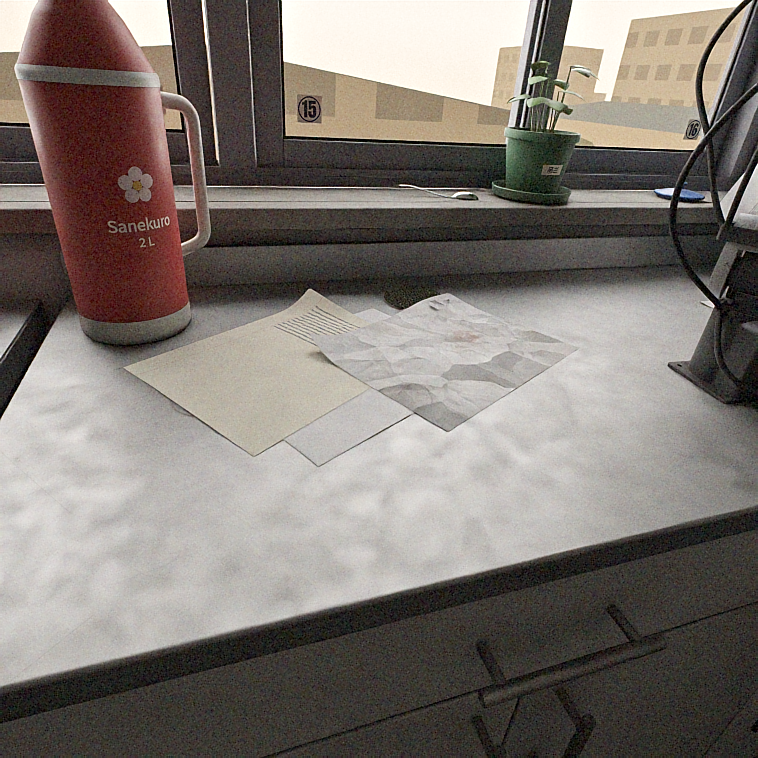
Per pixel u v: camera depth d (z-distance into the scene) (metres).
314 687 0.362
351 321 0.672
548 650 0.447
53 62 0.440
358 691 0.383
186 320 0.620
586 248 0.930
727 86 1.054
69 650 0.274
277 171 0.829
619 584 0.425
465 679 0.427
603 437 0.480
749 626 0.573
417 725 0.443
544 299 0.798
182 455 0.419
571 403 0.530
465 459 0.438
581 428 0.491
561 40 0.870
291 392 0.511
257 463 0.417
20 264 0.682
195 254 0.726
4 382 0.538
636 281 0.908
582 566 0.368
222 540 0.345
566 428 0.489
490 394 0.534
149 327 0.575
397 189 0.891
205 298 0.715
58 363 0.535
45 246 0.681
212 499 0.378
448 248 0.844
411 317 0.692
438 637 0.379
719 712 0.711
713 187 0.524
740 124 1.083
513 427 0.485
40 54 0.441
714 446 0.478
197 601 0.304
